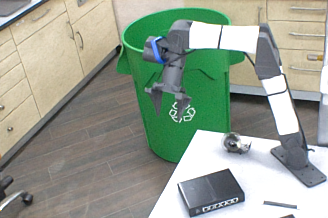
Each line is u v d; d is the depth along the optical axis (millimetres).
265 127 2847
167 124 2504
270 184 1308
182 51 1219
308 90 2844
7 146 2840
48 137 3100
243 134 2818
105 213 2406
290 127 1249
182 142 2553
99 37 3702
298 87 2861
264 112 2988
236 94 3226
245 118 2961
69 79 3378
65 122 3233
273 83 1183
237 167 1390
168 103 2408
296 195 1257
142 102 2577
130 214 2373
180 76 1231
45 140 3074
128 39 2559
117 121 3148
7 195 2644
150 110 2526
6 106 2792
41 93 3092
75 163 2811
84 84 3681
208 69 2299
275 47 1175
